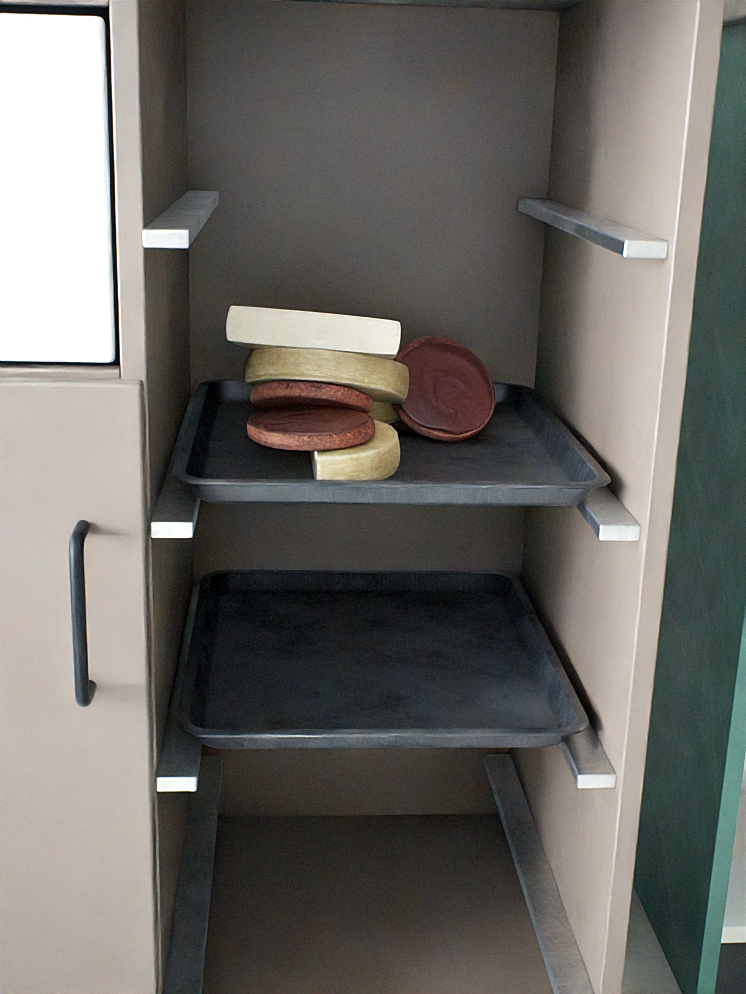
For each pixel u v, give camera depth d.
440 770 1.409
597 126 1.032
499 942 1.207
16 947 0.957
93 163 0.812
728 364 1.143
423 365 1.099
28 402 0.833
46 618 0.879
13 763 0.911
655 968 1.297
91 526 0.861
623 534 0.898
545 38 1.184
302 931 1.215
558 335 1.172
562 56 1.164
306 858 1.333
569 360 1.126
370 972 1.160
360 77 1.184
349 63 1.180
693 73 0.797
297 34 1.170
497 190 1.223
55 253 0.827
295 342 0.999
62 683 0.895
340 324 0.996
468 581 1.302
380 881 1.297
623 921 0.984
